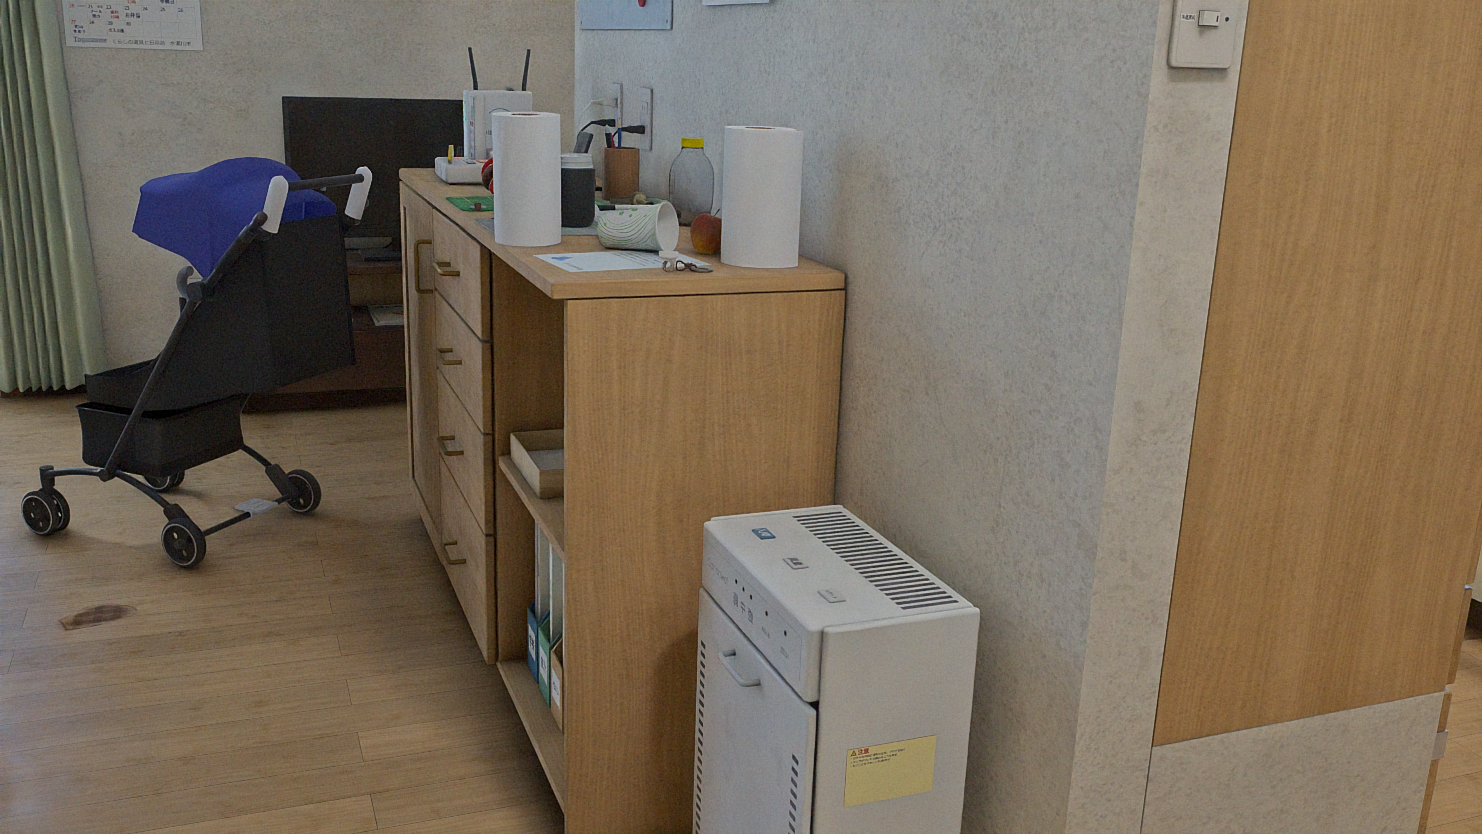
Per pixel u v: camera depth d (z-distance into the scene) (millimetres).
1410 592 1618
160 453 3142
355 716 2450
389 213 4515
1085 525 1435
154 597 2929
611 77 3030
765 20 2170
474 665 2667
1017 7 1492
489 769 2290
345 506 3535
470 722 2444
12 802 2141
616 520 1910
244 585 3009
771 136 1899
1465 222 1491
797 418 1975
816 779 1527
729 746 1756
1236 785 1594
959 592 1699
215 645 2712
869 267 1877
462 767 2293
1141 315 1358
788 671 1545
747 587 1653
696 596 1991
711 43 2411
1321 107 1373
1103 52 1354
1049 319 1473
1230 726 1564
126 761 2273
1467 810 2274
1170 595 1474
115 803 2149
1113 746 1503
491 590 2446
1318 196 1403
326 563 3151
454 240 2512
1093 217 1387
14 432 4065
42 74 4188
